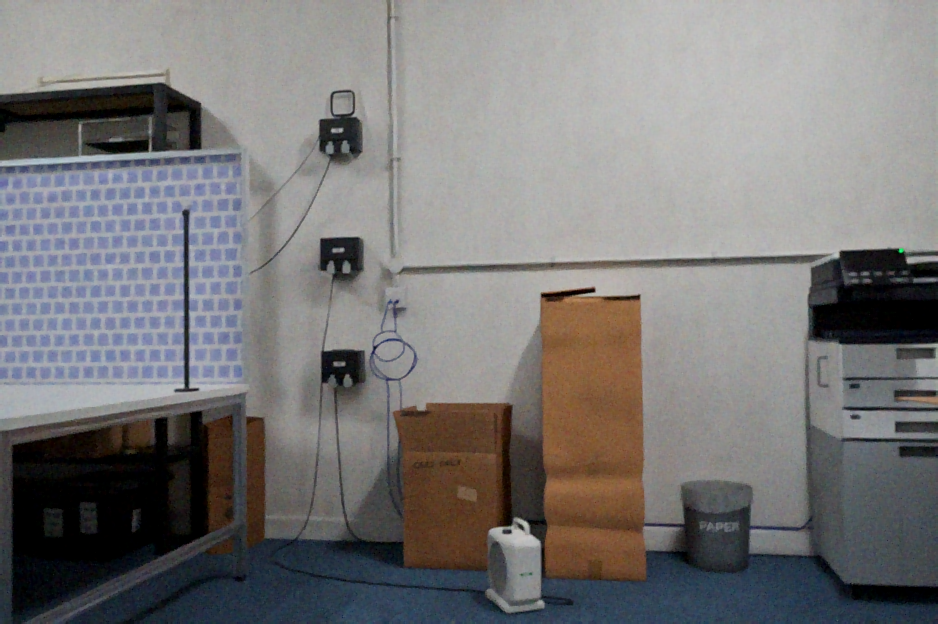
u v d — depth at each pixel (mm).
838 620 2684
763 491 3510
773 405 3513
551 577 3179
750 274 3544
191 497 3911
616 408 3160
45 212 3447
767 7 3563
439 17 3822
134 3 4104
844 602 2859
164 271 3341
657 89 3636
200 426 3933
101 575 3311
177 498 3989
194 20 4043
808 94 3523
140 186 3371
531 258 3715
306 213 3854
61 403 2426
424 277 3800
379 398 3823
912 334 2974
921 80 3444
